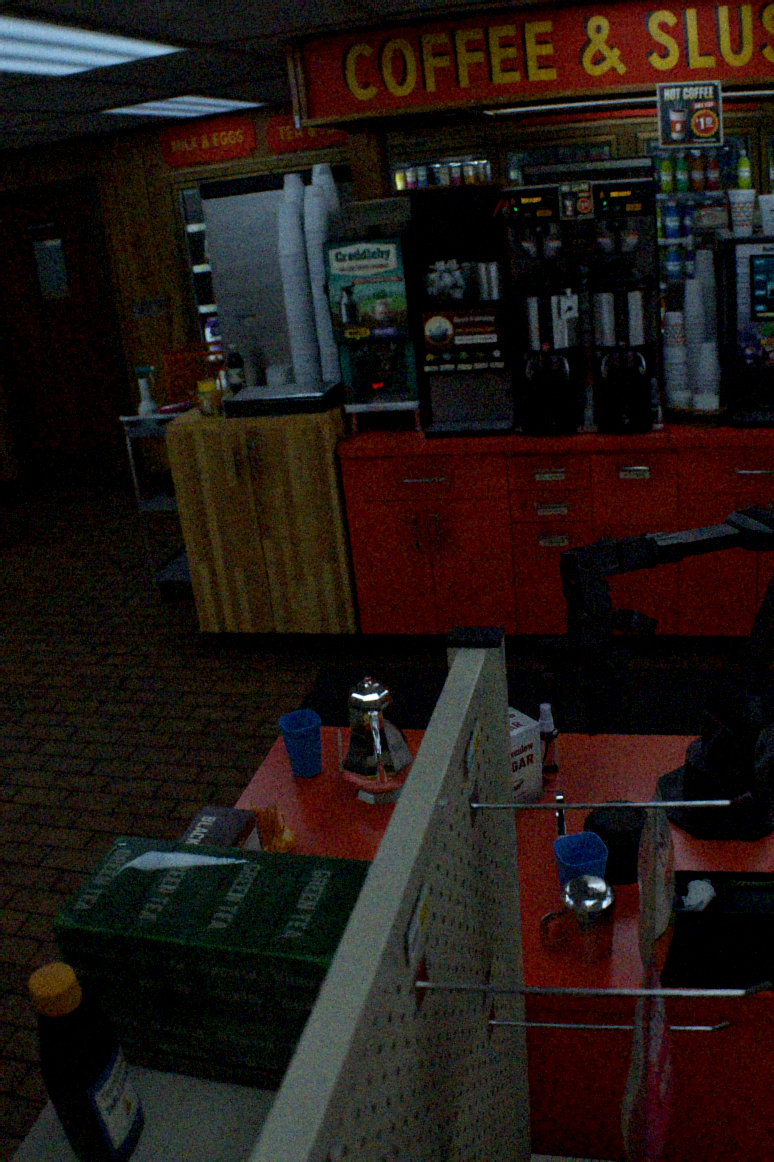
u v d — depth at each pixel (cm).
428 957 70.9
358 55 328.8
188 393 513.7
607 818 136.2
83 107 446.7
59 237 639.3
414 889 66.0
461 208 403.2
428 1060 70.8
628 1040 121.5
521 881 137.7
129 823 312.2
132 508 641.1
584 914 117.9
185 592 493.9
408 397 383.8
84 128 548.3
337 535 389.0
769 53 297.7
